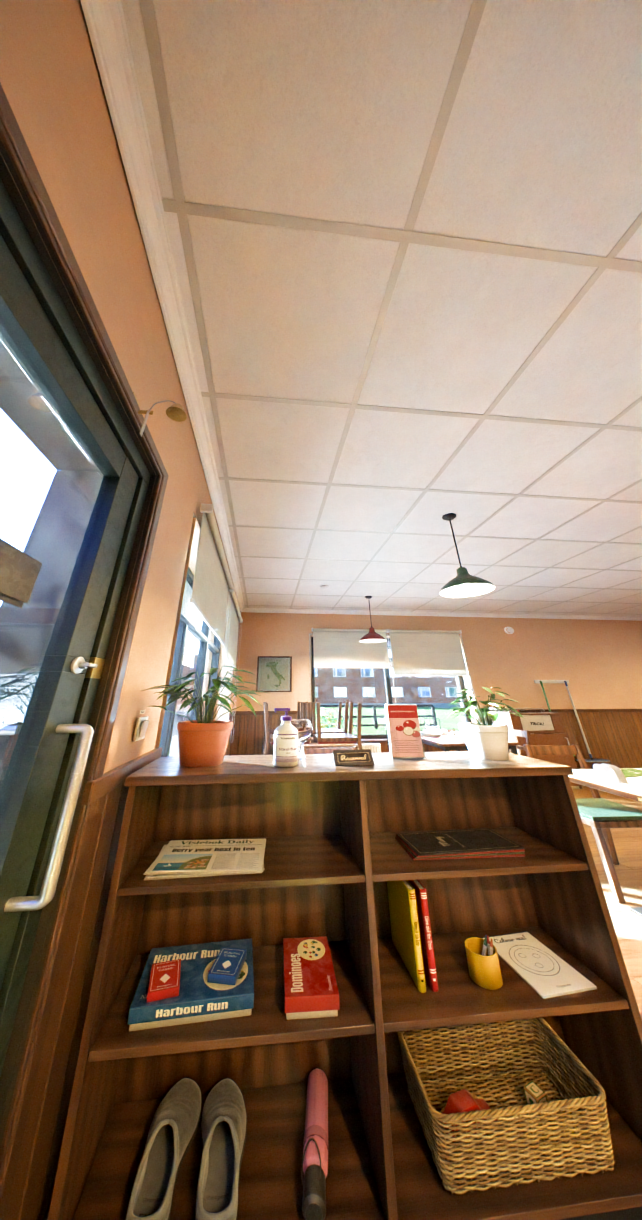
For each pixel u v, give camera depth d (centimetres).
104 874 86.3
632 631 548.2
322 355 129.1
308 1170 68.5
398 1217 64.6
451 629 518.3
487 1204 66.2
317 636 489.2
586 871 91.1
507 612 526.1
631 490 214.3
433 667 485.6
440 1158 69.5
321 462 188.2
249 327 119.3
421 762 106.4
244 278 105.3
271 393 145.3
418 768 97.6
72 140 60.6
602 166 83.2
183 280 105.8
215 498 216.7
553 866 90.0
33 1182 62.1
